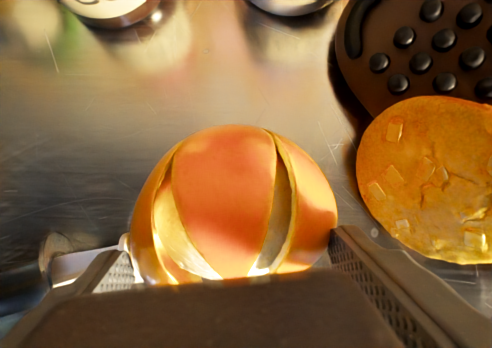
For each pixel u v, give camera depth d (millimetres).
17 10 235
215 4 228
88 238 225
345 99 221
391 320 97
